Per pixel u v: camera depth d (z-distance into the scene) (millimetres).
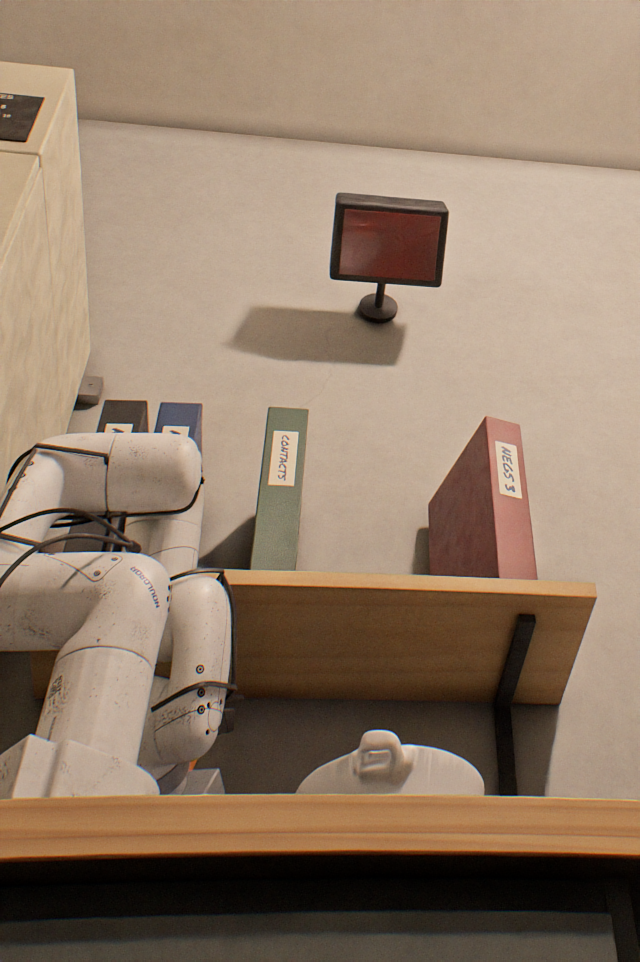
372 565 1747
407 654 1531
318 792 949
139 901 803
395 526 1806
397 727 1568
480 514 1601
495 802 847
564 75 2488
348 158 2525
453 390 2041
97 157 2397
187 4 2339
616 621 1738
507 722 1581
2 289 1356
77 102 2464
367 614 1473
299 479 1565
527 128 2566
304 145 2537
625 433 2026
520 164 2605
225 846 801
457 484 1714
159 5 2337
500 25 2405
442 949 790
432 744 1558
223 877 821
